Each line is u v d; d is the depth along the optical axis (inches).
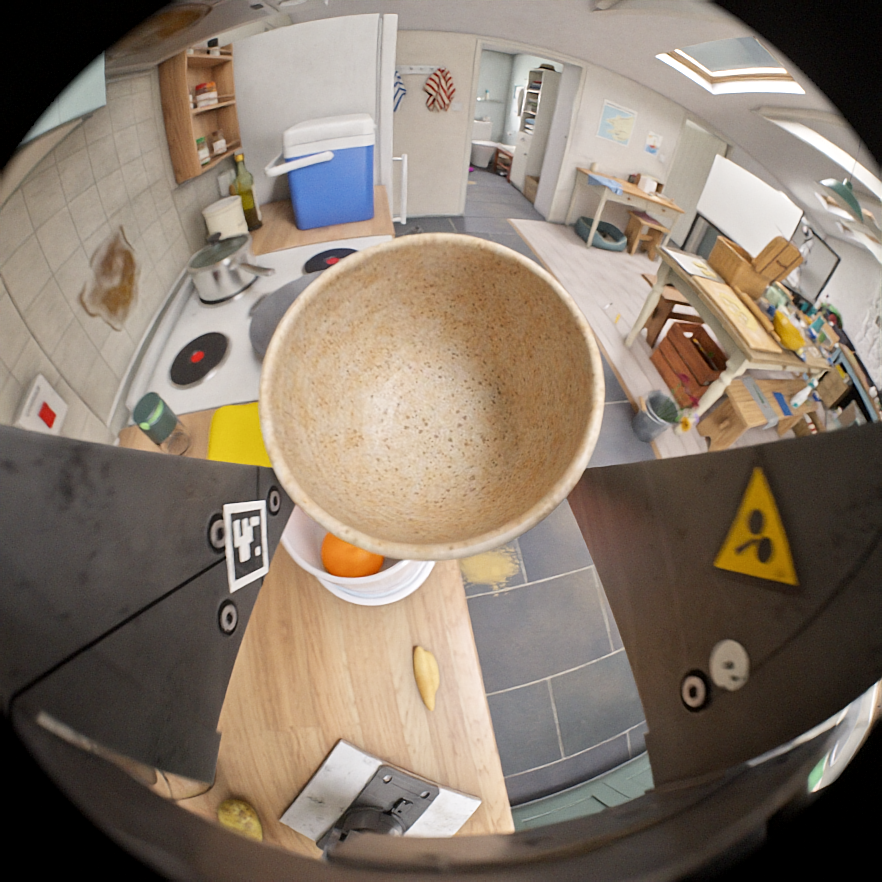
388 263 3.70
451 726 11.80
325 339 4.12
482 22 38.60
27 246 4.82
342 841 5.67
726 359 62.38
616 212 113.90
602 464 61.00
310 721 11.28
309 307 3.48
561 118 83.43
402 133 79.99
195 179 23.93
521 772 32.84
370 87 27.57
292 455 3.39
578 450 2.87
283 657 12.82
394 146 84.03
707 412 70.99
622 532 2.61
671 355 69.97
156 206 18.41
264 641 13.09
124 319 17.85
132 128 9.34
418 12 33.42
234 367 21.69
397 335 4.91
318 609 14.30
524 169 127.03
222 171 30.03
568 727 36.81
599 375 2.95
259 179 36.22
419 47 50.11
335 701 12.02
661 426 58.05
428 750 11.06
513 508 3.71
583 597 48.21
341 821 7.67
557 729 36.79
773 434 70.32
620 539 2.64
